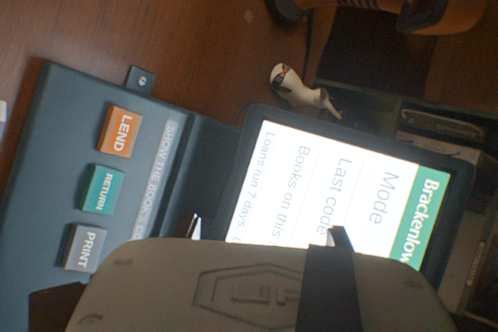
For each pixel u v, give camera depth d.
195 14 0.586
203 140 0.568
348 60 2.526
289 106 0.739
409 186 0.477
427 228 0.468
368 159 0.493
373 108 2.355
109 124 0.502
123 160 0.525
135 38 0.540
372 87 2.737
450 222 0.463
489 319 1.720
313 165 0.513
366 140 0.497
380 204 0.485
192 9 0.581
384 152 0.488
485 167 1.903
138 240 0.189
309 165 0.514
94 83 0.492
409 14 0.579
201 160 0.573
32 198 0.482
